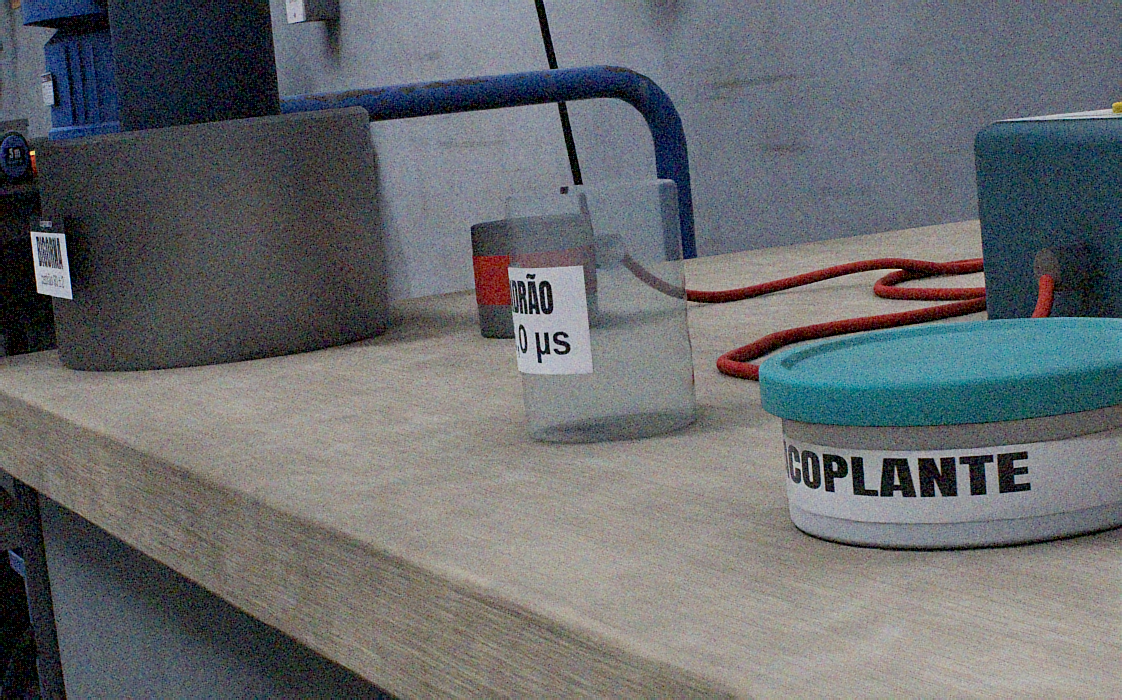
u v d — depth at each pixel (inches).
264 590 23.59
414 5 90.07
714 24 68.48
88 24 106.26
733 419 25.00
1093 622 14.72
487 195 86.12
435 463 24.03
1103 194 26.11
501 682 17.90
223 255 35.61
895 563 17.12
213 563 25.30
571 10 77.26
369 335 37.56
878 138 61.25
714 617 16.03
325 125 36.48
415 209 93.09
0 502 130.79
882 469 17.49
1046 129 27.08
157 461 26.97
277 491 23.22
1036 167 27.22
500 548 19.23
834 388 17.49
